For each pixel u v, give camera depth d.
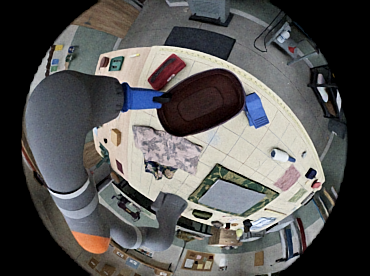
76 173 0.064
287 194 0.338
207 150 0.415
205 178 0.472
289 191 0.325
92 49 0.567
